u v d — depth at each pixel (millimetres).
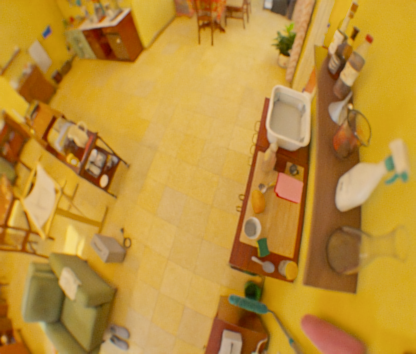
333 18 2522
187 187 1934
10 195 993
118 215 1764
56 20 2241
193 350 1271
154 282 1518
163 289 1498
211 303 1474
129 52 2594
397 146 262
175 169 2014
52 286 854
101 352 1107
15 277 1130
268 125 1032
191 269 1599
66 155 1285
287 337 628
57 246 1503
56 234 1563
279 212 981
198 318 1408
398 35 337
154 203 1847
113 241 1563
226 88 2522
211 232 1753
